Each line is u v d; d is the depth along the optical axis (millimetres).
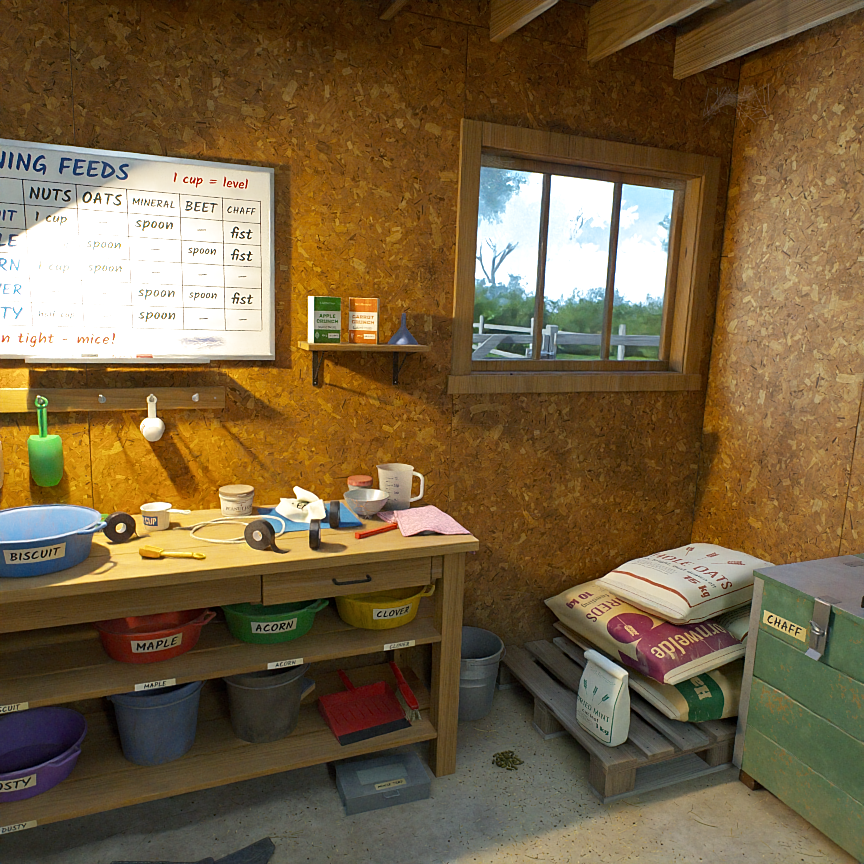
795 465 2683
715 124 2862
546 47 2520
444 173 2456
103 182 2048
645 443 3012
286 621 2064
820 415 2577
